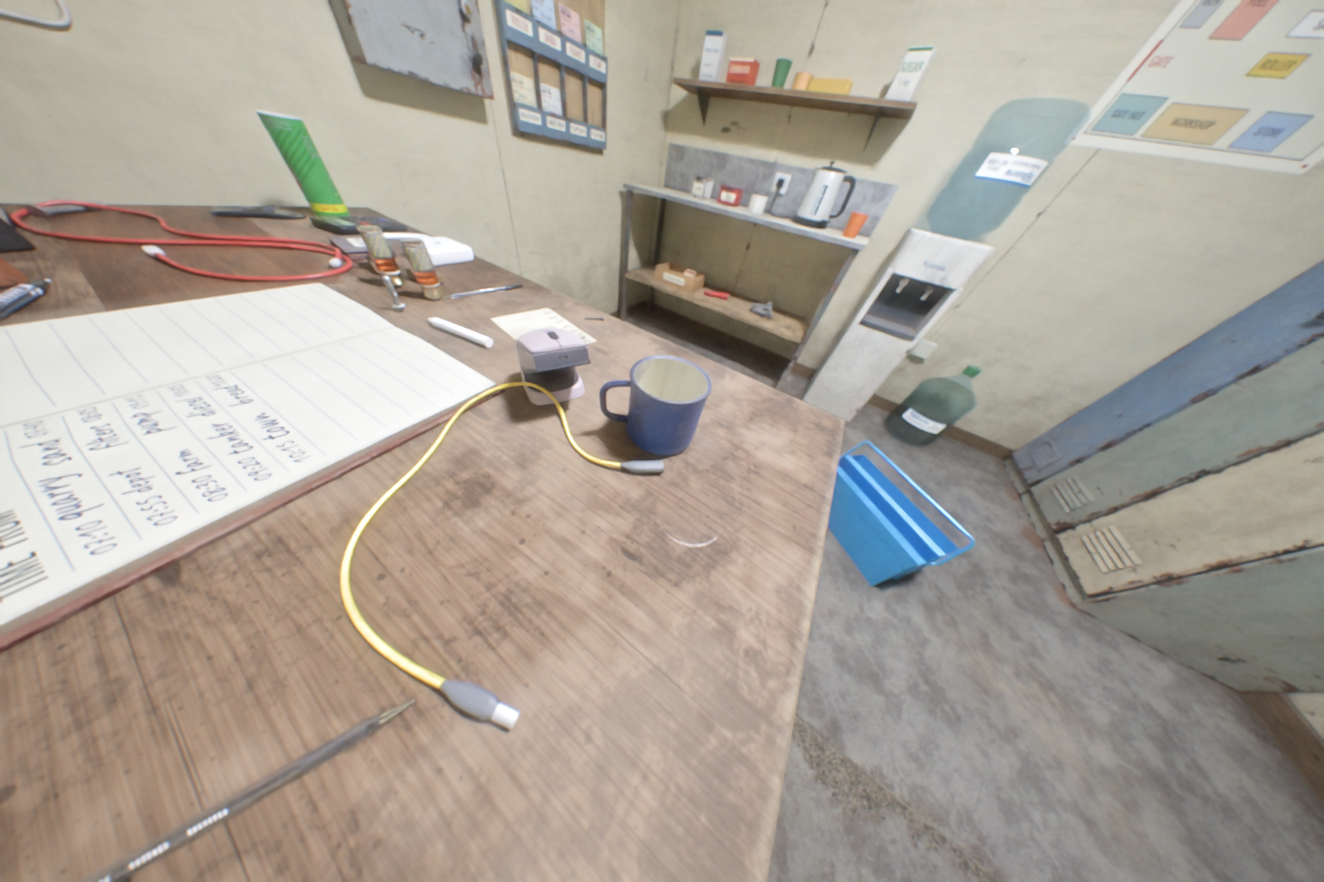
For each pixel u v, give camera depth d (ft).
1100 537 3.535
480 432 0.936
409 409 0.905
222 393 0.825
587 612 0.620
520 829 0.414
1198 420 3.288
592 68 3.966
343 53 2.401
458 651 0.542
